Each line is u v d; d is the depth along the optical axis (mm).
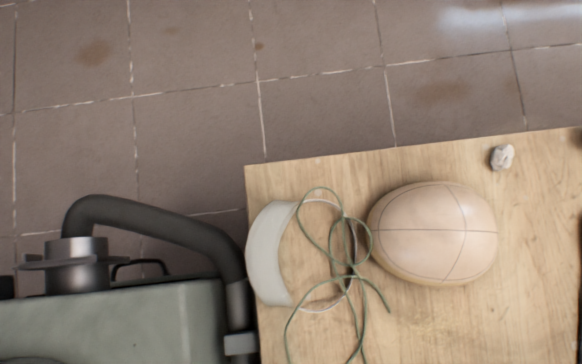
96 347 638
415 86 1614
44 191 1607
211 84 1645
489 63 1616
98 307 646
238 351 760
